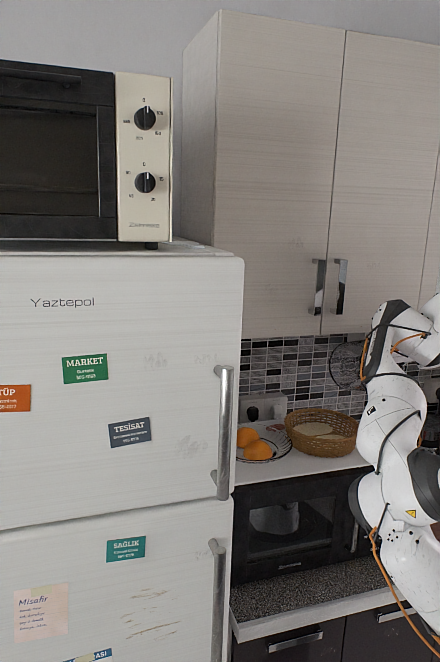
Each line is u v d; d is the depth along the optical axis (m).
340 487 1.222
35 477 0.815
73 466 0.831
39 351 0.767
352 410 1.805
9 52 1.205
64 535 0.857
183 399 0.865
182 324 0.830
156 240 0.871
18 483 0.808
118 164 0.820
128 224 0.848
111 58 1.278
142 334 0.813
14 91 0.746
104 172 0.814
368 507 0.895
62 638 0.905
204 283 0.825
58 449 0.815
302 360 1.685
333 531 1.250
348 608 1.180
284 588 1.210
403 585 0.814
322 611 1.155
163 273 0.799
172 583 0.953
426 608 0.806
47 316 0.758
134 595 0.932
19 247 0.855
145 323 0.810
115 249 0.881
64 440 0.815
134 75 0.795
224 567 0.909
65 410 0.803
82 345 0.786
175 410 0.865
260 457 1.243
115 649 0.948
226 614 1.015
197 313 0.834
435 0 1.520
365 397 1.810
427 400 1.867
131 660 0.967
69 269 0.752
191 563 0.955
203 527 0.944
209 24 1.099
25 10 1.195
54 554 0.859
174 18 1.302
